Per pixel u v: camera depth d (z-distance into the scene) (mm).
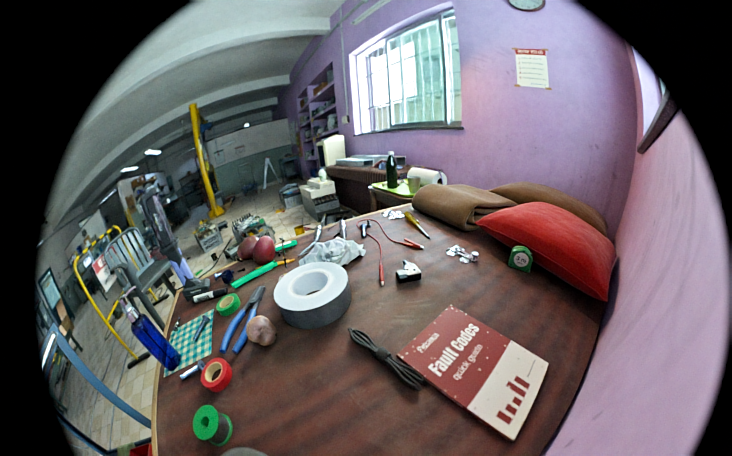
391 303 405
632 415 63
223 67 1530
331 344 337
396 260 522
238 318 373
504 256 522
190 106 1730
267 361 310
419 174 1070
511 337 321
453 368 282
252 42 1183
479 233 635
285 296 360
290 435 220
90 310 1313
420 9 564
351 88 1853
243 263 578
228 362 304
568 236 371
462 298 404
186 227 3563
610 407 106
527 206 519
